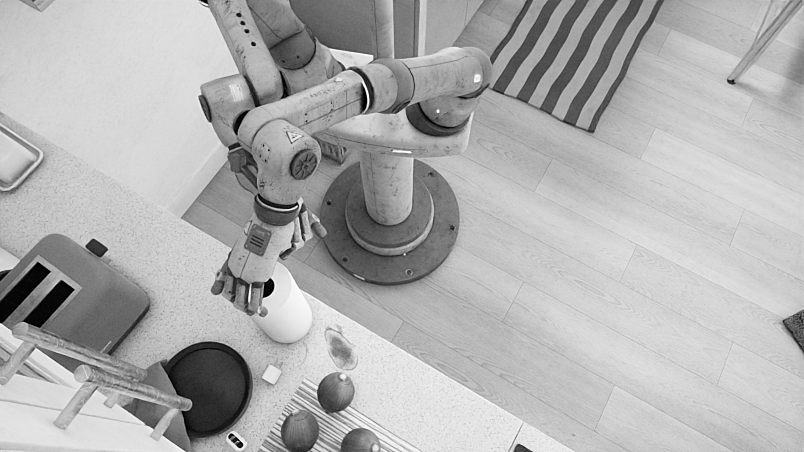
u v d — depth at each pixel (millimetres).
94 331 1045
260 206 809
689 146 2381
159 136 1933
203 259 1224
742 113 2443
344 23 2147
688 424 1962
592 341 2071
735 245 2213
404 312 2112
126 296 1075
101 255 1058
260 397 1115
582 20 2629
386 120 1468
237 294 865
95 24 1493
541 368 2034
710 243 2216
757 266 2180
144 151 1903
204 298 1191
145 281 1205
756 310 2115
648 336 2078
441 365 2038
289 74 1383
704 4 2674
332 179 2322
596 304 2124
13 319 979
